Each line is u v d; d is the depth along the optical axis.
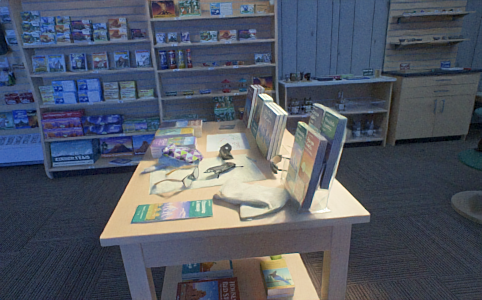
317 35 3.594
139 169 1.342
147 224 0.918
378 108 3.669
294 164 1.048
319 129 0.966
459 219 2.185
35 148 3.527
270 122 1.367
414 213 2.288
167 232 0.874
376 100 3.738
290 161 1.097
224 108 3.355
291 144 1.563
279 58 3.649
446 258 1.812
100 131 3.204
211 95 3.241
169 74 3.332
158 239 0.877
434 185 2.695
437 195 2.525
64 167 3.229
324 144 0.865
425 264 1.774
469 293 1.562
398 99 3.530
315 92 3.810
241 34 3.070
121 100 3.181
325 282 1.067
